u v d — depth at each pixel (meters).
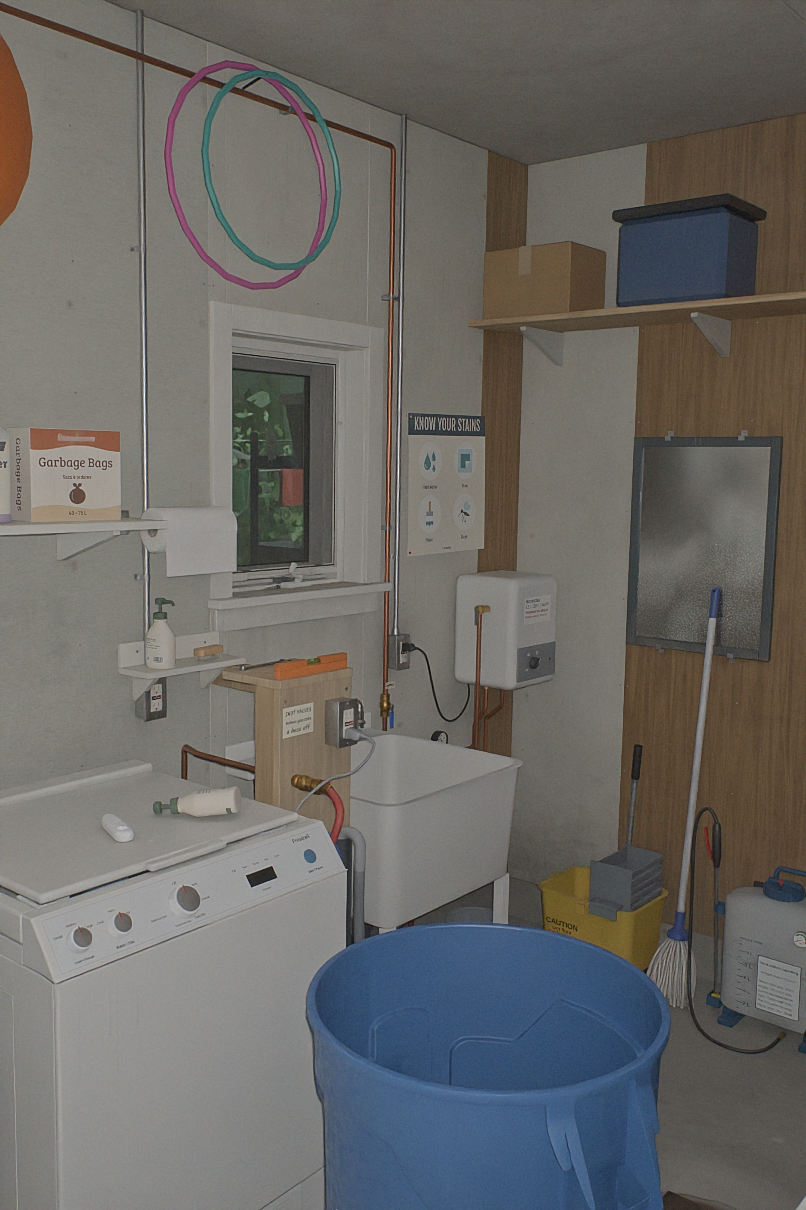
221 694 3.058
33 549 2.578
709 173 3.521
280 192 3.062
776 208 3.395
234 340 3.083
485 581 3.717
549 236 3.908
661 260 3.321
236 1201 2.144
